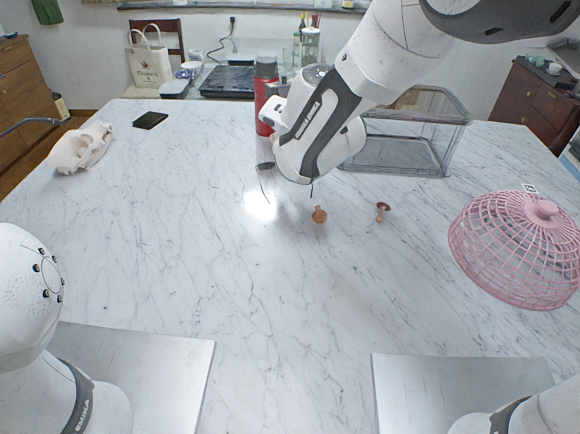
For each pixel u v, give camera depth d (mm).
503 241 712
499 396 452
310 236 707
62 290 224
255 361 502
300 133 461
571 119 1686
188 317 554
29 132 2323
